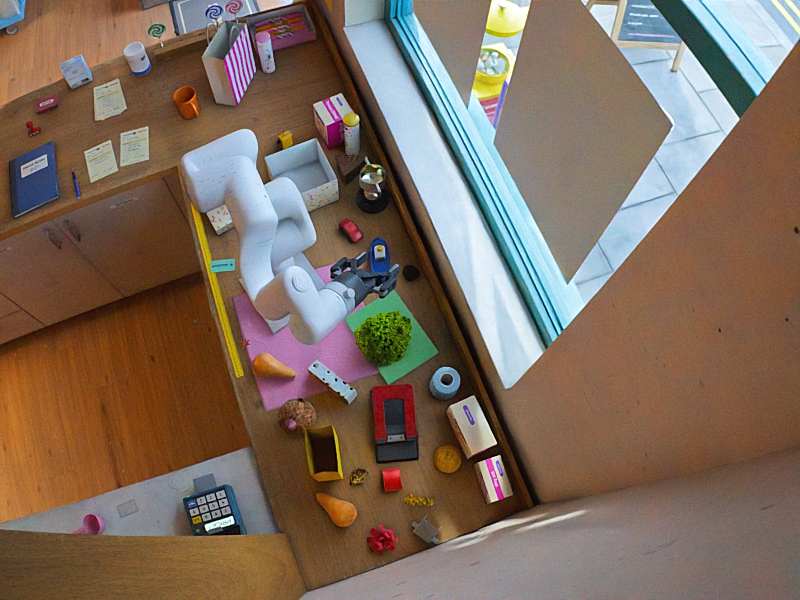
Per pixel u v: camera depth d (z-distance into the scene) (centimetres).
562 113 111.5
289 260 155.4
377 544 148.5
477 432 152.9
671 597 29.3
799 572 22.3
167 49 200.3
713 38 63.3
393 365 168.1
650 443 85.9
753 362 57.8
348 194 187.6
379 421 156.5
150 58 204.8
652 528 52.2
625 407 90.7
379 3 183.6
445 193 166.5
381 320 161.3
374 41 186.0
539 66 112.9
